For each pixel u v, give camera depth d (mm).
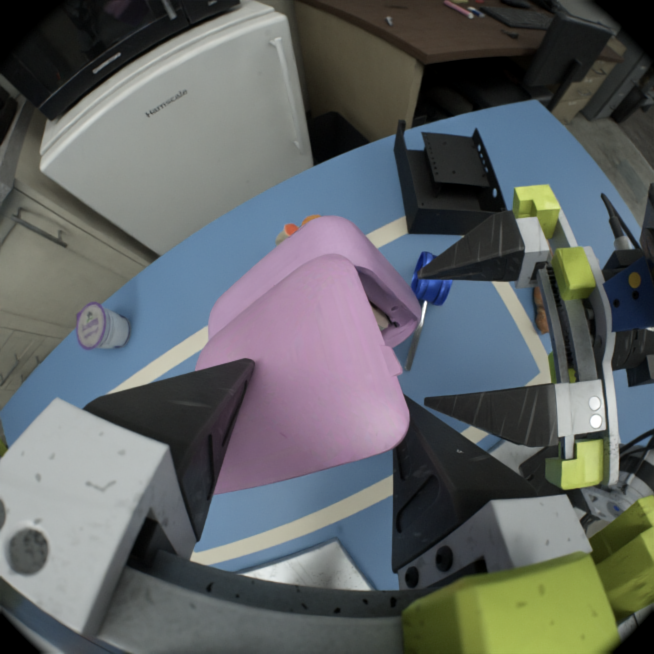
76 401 369
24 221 337
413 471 68
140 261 745
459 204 368
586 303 105
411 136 395
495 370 332
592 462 85
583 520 229
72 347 384
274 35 337
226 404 65
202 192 643
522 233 121
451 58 413
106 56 263
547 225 128
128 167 442
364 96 707
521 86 646
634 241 99
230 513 328
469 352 339
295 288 107
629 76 626
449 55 403
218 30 313
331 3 459
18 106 293
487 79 668
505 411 103
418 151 387
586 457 87
